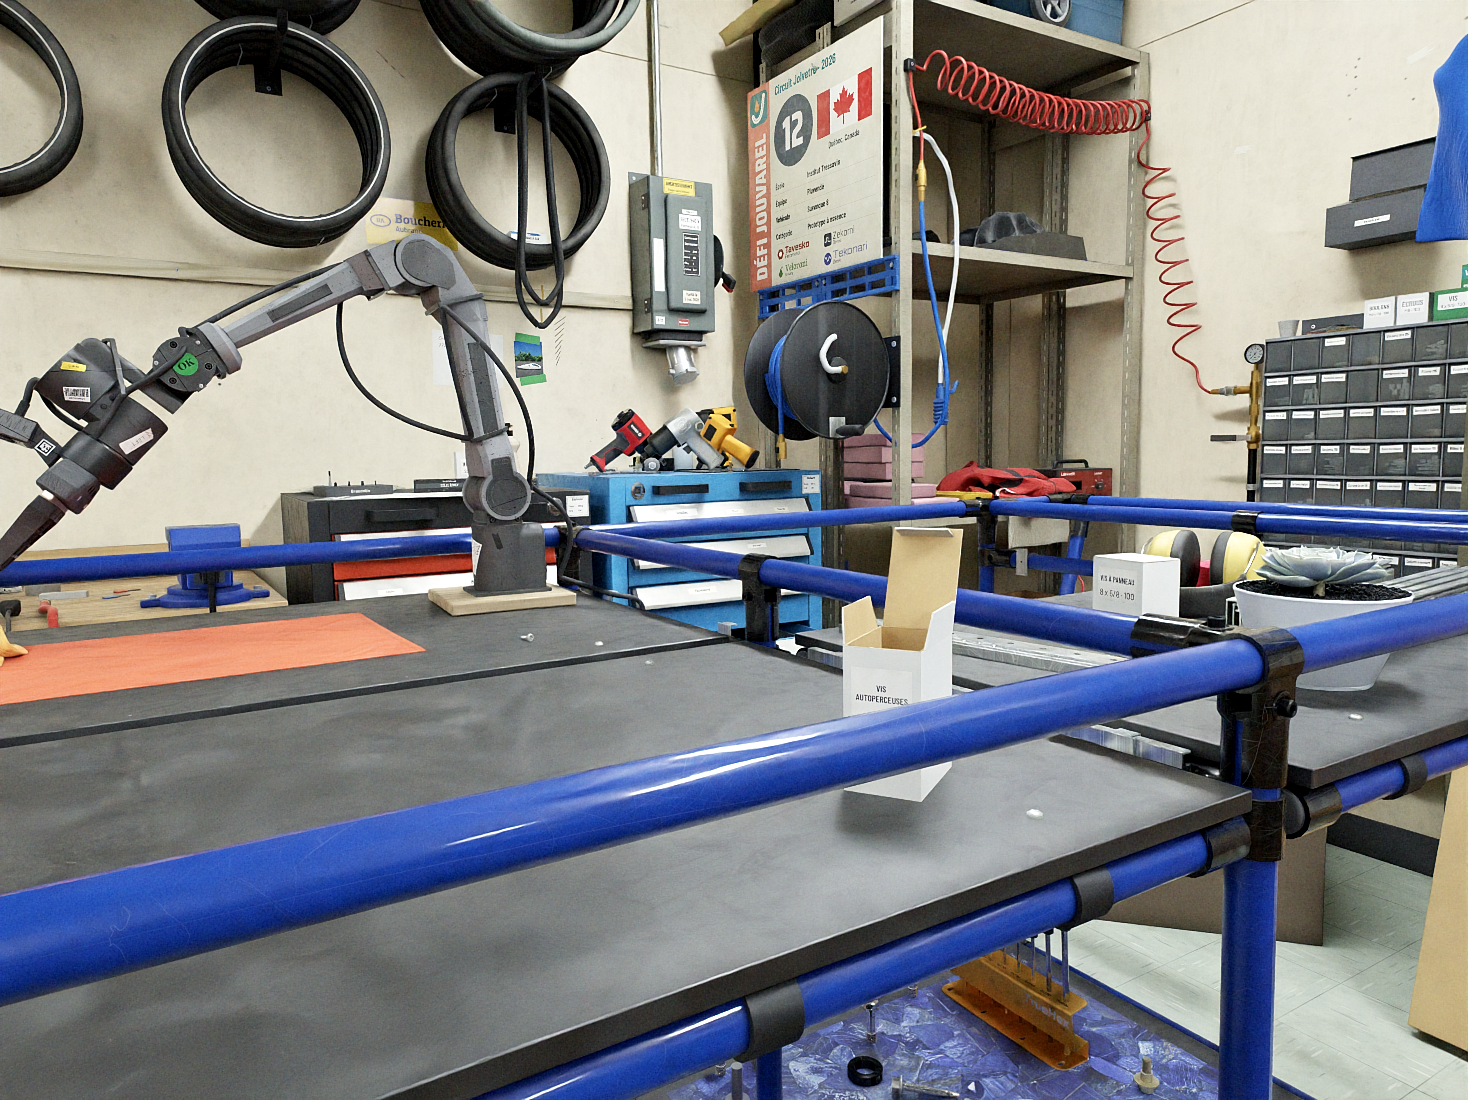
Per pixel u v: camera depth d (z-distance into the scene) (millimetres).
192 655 946
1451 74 1813
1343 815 2604
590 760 607
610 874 445
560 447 2921
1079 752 606
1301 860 2110
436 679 841
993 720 433
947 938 429
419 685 834
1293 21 2583
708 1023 366
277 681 835
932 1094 1409
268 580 2529
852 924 395
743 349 3233
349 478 2614
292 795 557
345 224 2399
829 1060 1501
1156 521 1558
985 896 432
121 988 361
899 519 1748
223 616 1174
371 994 352
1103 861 474
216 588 1915
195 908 270
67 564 1101
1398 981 1984
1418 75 2354
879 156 2484
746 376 2454
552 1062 326
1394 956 2077
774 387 2449
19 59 2190
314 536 2066
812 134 2708
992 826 493
